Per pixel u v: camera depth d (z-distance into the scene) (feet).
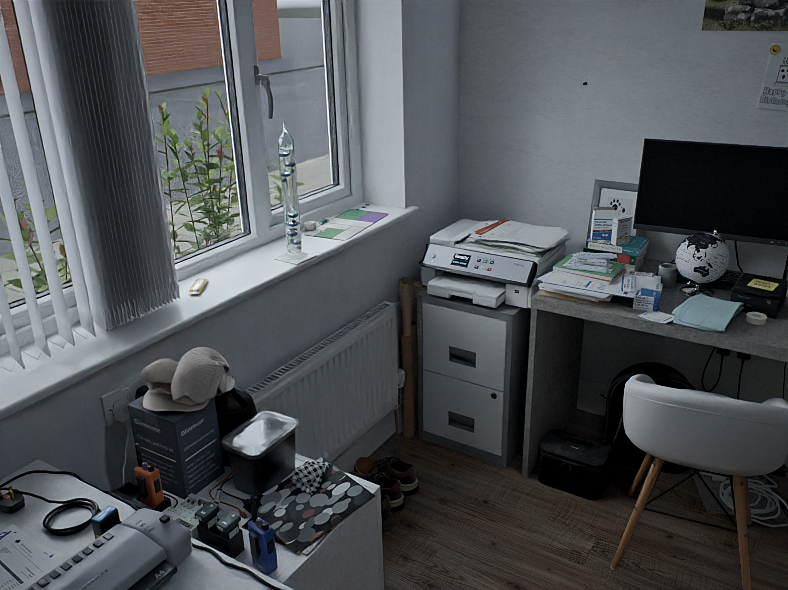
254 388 7.397
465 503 8.676
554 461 8.750
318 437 8.128
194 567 4.226
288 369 7.490
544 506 8.592
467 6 9.403
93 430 5.790
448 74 9.544
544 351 8.673
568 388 9.887
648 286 7.924
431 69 9.152
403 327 9.364
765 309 7.462
